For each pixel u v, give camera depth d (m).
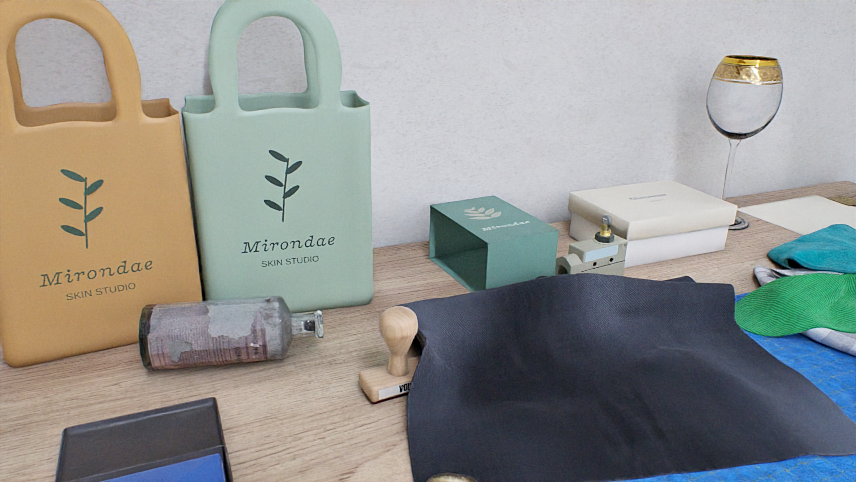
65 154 0.531
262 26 0.704
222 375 0.567
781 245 0.822
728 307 0.653
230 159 0.595
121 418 0.499
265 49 0.714
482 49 0.813
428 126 0.822
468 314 0.609
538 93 0.866
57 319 0.573
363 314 0.672
